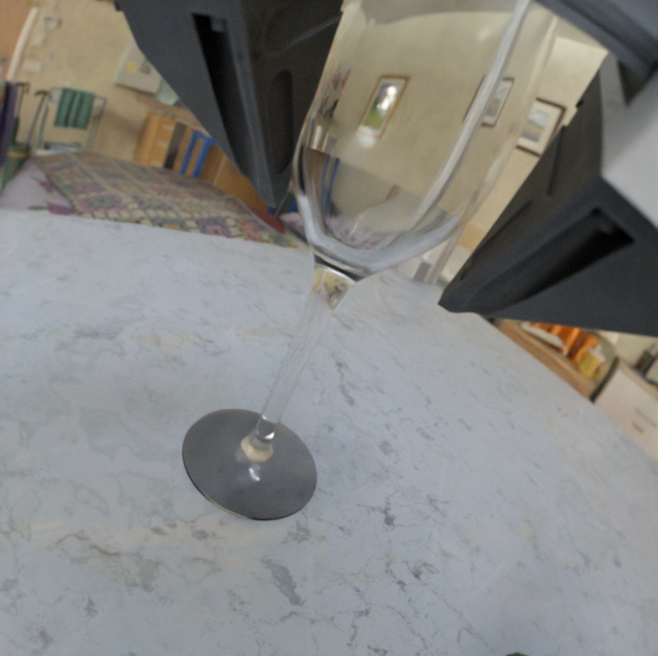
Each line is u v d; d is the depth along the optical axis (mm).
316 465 154
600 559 152
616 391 1132
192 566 89
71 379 127
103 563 75
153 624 67
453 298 82
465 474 190
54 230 222
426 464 185
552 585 127
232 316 237
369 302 388
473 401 281
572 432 314
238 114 67
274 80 56
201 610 77
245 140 74
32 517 72
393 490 158
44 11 1267
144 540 89
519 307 67
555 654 89
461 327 467
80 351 143
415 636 92
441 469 186
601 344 1468
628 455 326
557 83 1522
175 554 90
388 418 211
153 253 266
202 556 94
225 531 106
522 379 391
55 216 241
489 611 108
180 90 61
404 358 299
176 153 1283
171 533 96
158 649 61
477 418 258
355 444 178
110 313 178
